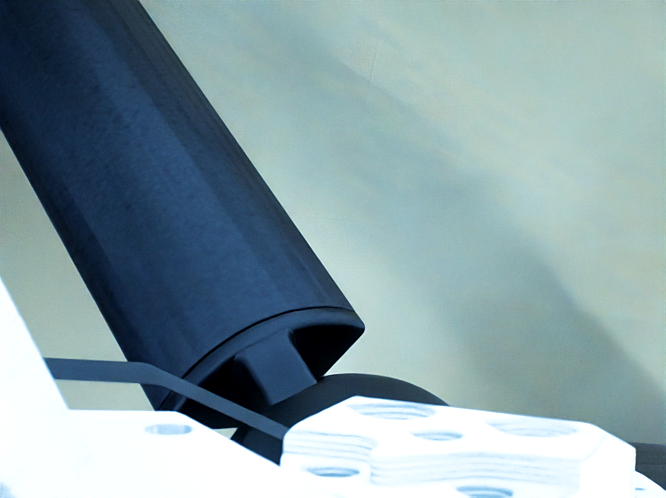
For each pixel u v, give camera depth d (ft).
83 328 0.813
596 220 0.893
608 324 0.893
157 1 0.829
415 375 0.861
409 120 0.865
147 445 0.323
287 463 0.334
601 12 0.898
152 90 0.665
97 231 0.622
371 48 0.860
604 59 0.897
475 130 0.875
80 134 0.651
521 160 0.882
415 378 0.861
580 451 0.325
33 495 0.221
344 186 0.853
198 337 0.575
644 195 0.902
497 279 0.876
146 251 0.605
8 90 0.685
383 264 0.858
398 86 0.863
